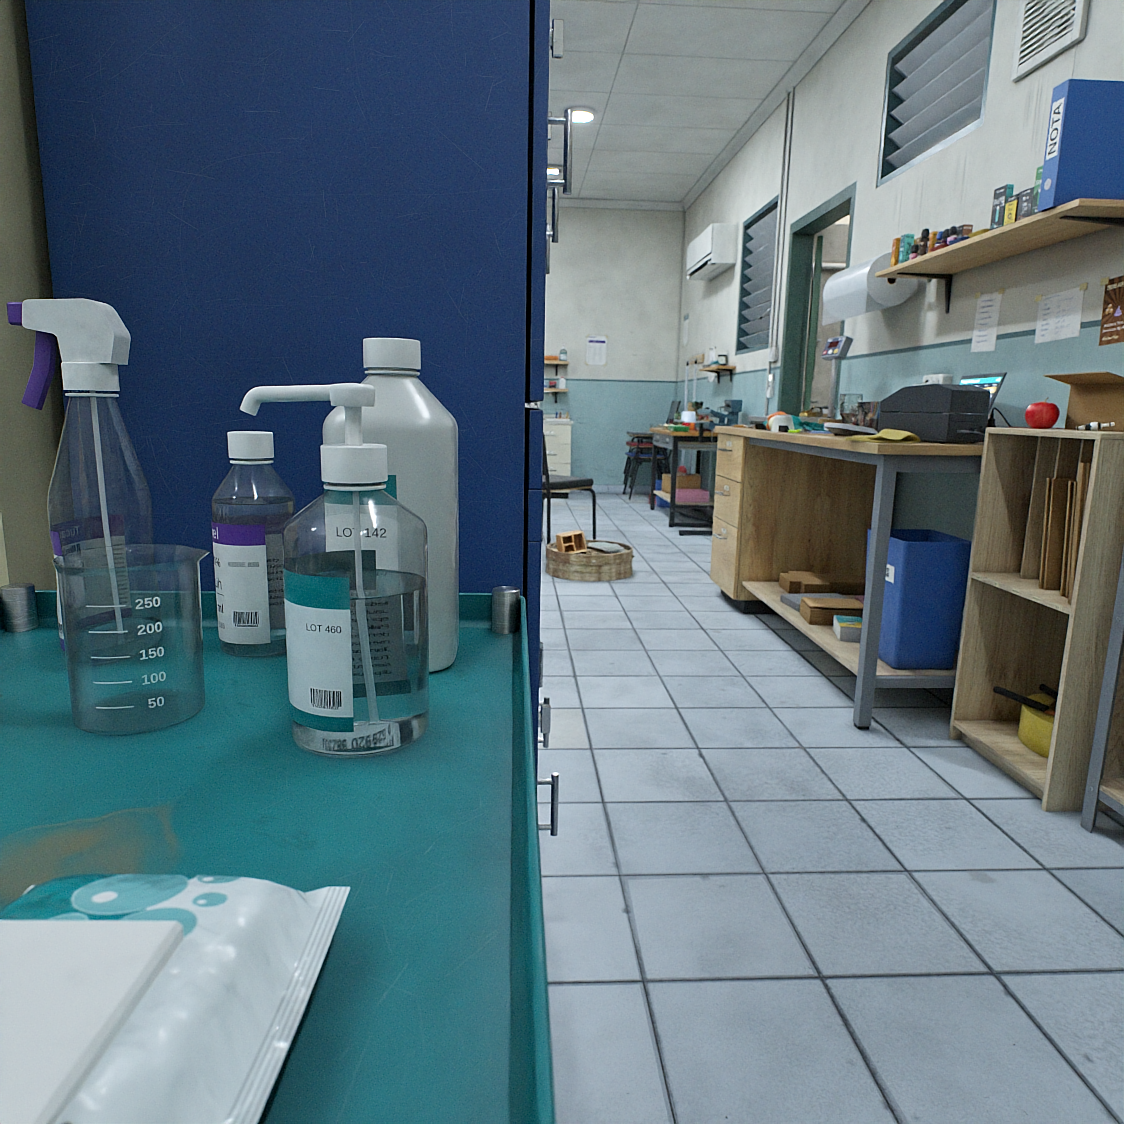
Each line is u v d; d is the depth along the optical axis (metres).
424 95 0.705
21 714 0.462
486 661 0.575
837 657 2.554
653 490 7.297
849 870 1.634
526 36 0.700
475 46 0.700
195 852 0.326
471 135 0.713
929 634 2.397
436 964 0.263
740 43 4.530
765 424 3.447
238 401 0.745
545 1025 0.202
